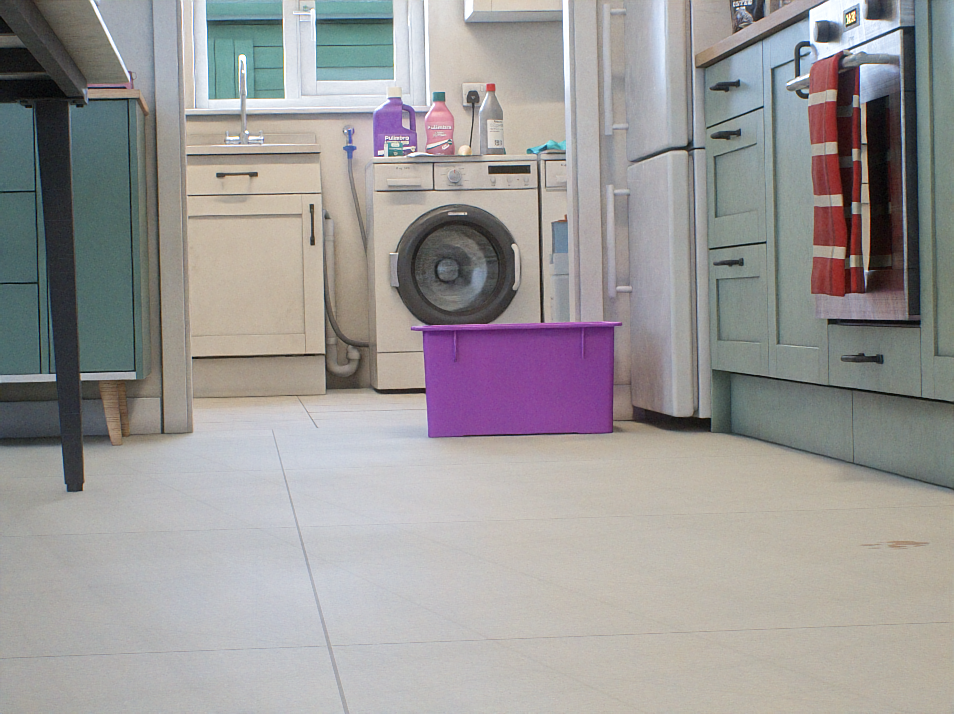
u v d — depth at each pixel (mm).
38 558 3069
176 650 2218
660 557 2912
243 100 8695
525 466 4546
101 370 5492
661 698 1892
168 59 5993
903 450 4067
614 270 6032
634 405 6063
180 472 4601
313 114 8837
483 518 3485
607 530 3264
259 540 3236
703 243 5502
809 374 4543
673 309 5499
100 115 5479
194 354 8229
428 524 3412
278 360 8305
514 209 8310
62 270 4145
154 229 6012
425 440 5470
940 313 3706
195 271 8231
